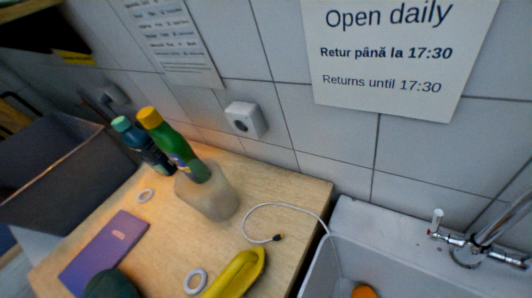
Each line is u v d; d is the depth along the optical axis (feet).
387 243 1.619
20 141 3.045
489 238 1.161
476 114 0.945
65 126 3.398
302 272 1.857
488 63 0.798
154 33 1.603
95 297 1.532
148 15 1.493
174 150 1.910
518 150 0.970
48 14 2.042
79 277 1.846
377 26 0.875
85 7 1.808
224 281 1.327
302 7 0.965
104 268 1.847
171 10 1.356
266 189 2.049
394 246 1.595
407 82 0.971
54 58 3.171
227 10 1.169
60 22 2.118
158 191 2.373
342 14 0.906
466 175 1.200
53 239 2.487
